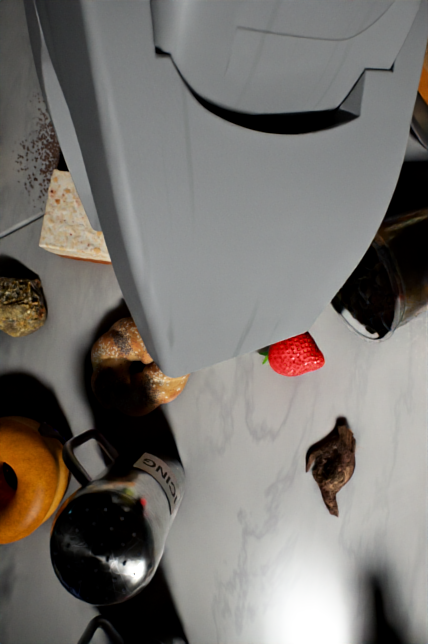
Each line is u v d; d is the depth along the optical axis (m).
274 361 0.271
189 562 0.301
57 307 0.331
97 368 0.298
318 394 0.301
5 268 0.340
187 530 0.304
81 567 0.202
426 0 0.078
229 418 0.307
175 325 0.085
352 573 0.287
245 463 0.303
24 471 0.272
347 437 0.286
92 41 0.051
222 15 0.055
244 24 0.057
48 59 0.095
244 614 0.293
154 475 0.251
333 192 0.085
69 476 0.298
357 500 0.291
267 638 0.290
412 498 0.287
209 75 0.063
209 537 0.301
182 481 0.294
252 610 0.293
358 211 0.093
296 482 0.297
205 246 0.075
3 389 0.331
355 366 0.299
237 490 0.302
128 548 0.200
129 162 0.059
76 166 0.125
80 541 0.203
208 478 0.305
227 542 0.299
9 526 0.269
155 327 0.084
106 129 0.057
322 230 0.090
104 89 0.054
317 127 0.089
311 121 0.087
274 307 0.102
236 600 0.295
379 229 0.226
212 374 0.312
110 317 0.325
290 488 0.297
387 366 0.297
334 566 0.289
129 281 0.080
